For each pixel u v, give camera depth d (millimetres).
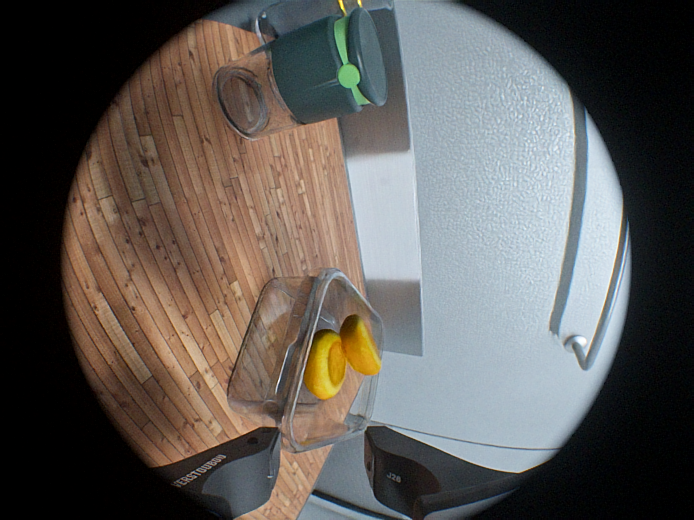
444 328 473
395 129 330
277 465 91
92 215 102
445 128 332
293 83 135
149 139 126
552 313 378
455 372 509
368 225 407
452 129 329
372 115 333
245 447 80
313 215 289
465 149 333
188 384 151
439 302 453
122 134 112
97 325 105
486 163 330
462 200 364
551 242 337
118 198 114
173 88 135
